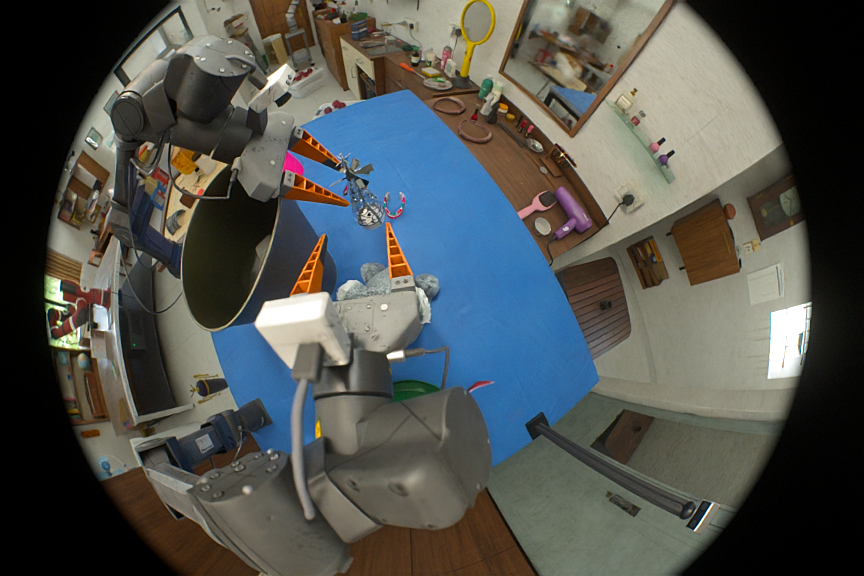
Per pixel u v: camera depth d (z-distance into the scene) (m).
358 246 0.515
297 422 0.057
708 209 0.486
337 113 0.608
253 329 0.449
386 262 0.513
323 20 1.020
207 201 0.219
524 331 0.509
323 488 0.061
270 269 0.212
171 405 0.788
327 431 0.103
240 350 0.433
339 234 0.517
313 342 0.086
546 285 0.538
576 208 0.649
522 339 0.505
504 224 0.561
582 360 0.507
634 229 0.563
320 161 0.248
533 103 0.669
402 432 0.083
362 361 0.132
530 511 0.542
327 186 0.541
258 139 0.141
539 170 0.745
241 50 0.054
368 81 1.275
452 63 0.765
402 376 0.466
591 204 0.700
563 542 0.295
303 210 0.522
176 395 0.993
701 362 0.787
